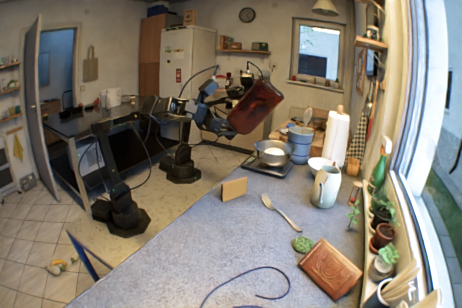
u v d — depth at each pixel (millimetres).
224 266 500
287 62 2935
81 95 2627
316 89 2871
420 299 184
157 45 3166
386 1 551
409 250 317
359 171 1015
